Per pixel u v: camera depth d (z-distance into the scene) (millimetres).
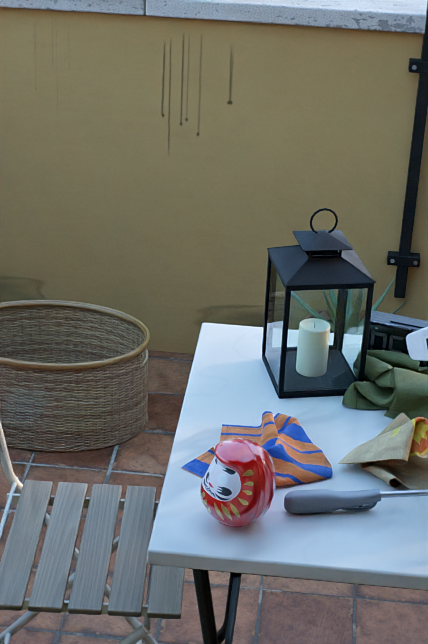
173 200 3479
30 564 2038
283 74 3288
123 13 3233
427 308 3550
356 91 3289
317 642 2571
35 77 3358
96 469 3119
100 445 3198
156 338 3680
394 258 3453
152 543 1634
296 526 1682
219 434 1886
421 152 3313
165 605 1960
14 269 3624
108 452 3189
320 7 3181
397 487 1776
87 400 3124
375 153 3360
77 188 3491
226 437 1876
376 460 1776
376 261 3501
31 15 3283
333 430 1910
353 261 1958
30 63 3342
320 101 3311
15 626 2392
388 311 3567
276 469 1778
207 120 3365
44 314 3400
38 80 3361
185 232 3519
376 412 1964
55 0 3234
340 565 1609
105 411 3157
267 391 2010
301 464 1802
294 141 3368
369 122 3324
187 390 2003
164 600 1970
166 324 3656
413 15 3162
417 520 1705
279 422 1906
